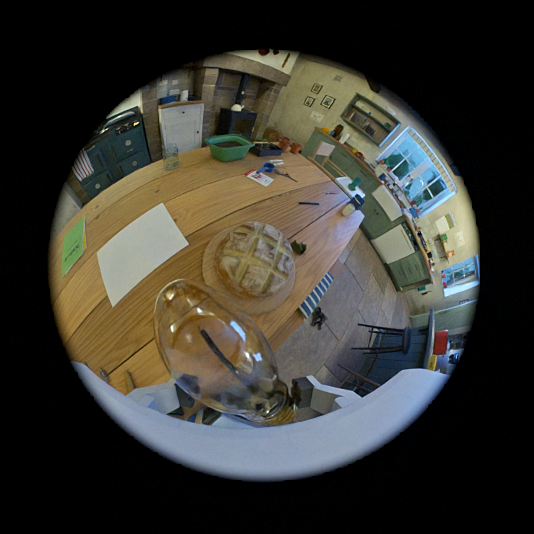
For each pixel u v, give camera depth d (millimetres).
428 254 1303
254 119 1427
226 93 944
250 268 234
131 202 295
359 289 1525
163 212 326
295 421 659
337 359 1094
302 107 1502
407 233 1335
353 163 1445
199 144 1370
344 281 1470
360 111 892
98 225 223
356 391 855
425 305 1681
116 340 170
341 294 1387
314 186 632
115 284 214
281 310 344
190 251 321
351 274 1558
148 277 261
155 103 425
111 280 211
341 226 573
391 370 736
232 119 1248
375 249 2077
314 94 1105
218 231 365
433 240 1179
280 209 472
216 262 263
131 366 163
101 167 466
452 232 737
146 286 252
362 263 1737
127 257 249
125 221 272
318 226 508
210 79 482
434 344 460
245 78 663
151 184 342
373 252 2000
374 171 1319
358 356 1180
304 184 603
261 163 565
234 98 1111
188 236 332
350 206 545
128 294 226
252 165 536
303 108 1511
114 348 158
